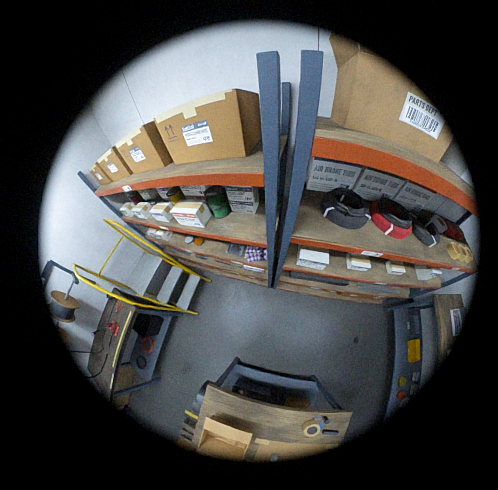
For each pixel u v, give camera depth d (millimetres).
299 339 1335
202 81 372
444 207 445
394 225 452
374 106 161
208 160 394
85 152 479
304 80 128
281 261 798
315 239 515
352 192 553
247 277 1712
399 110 134
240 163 340
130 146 361
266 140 244
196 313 1568
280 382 934
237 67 314
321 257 747
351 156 216
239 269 1401
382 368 882
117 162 448
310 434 293
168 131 307
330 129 206
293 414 429
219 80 371
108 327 668
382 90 121
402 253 414
